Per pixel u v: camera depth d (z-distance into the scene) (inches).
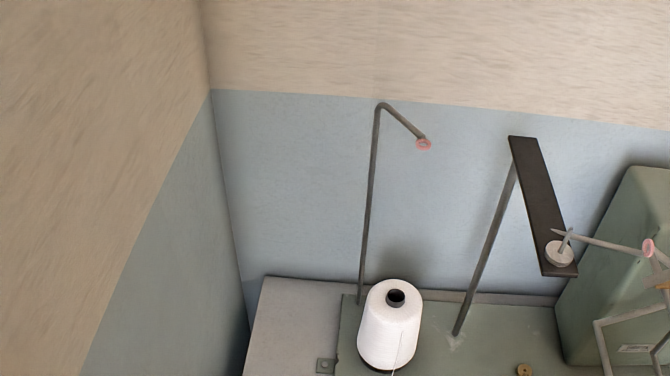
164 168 21.69
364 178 30.74
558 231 18.09
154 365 21.66
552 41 23.42
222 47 25.48
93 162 15.40
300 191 31.95
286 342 33.73
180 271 24.76
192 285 26.85
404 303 28.46
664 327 27.59
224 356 34.92
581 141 27.26
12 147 11.16
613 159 27.84
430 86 26.00
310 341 33.84
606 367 23.28
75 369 14.69
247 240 35.64
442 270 35.98
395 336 28.27
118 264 17.74
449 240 33.78
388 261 35.80
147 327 20.75
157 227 21.38
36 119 12.06
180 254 24.62
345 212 32.85
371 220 33.14
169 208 22.69
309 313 35.49
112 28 15.58
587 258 29.94
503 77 25.14
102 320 16.59
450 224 32.74
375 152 25.93
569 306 31.88
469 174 29.76
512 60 24.42
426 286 37.40
